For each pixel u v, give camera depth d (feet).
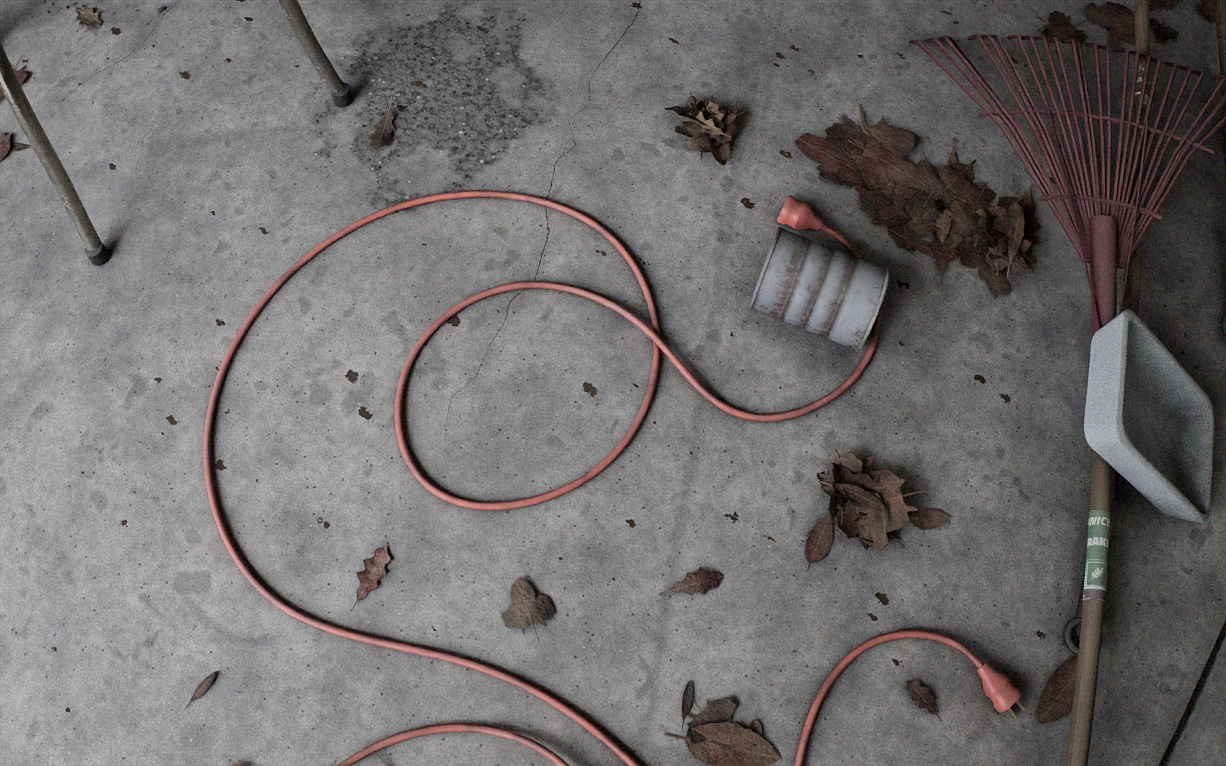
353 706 3.170
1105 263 3.407
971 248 3.773
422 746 3.127
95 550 3.348
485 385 3.563
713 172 3.891
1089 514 3.188
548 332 3.636
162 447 3.484
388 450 3.477
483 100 4.022
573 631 3.258
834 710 3.161
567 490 3.401
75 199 3.510
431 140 3.948
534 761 3.112
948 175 3.881
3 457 3.472
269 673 3.205
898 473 3.447
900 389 3.560
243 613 3.274
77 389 3.568
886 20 4.223
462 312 3.666
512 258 3.746
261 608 3.281
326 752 3.117
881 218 3.809
